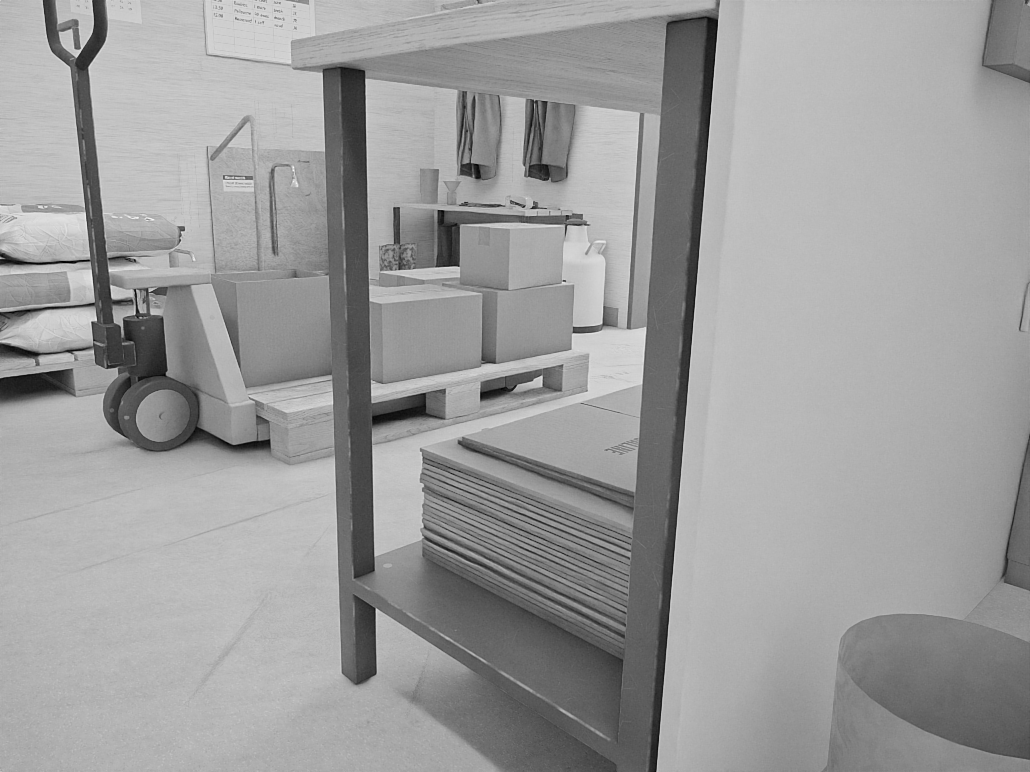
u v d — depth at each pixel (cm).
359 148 103.4
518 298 269.1
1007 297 123.1
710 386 66.6
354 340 108.6
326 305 242.3
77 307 269.5
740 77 60.7
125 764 103.6
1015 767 68.0
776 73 64.1
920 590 121.1
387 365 237.8
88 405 260.0
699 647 74.2
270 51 418.1
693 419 68.2
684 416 72.9
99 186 200.9
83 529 170.7
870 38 74.3
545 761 106.2
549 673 95.4
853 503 94.5
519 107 449.0
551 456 112.4
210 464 210.5
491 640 101.9
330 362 247.2
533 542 106.4
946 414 113.1
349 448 111.6
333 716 113.9
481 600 111.5
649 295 71.8
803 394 79.2
